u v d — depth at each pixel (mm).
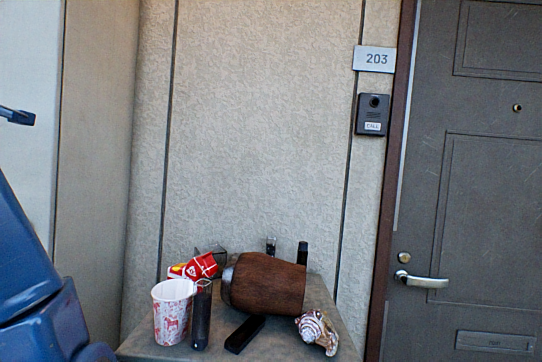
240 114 761
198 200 774
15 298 259
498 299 792
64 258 547
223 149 766
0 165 500
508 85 766
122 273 779
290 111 758
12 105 494
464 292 793
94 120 602
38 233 504
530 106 767
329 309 565
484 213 781
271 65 753
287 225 772
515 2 753
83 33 546
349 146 766
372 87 750
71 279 324
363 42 745
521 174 774
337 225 769
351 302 778
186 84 760
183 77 759
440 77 769
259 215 772
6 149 498
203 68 757
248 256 524
